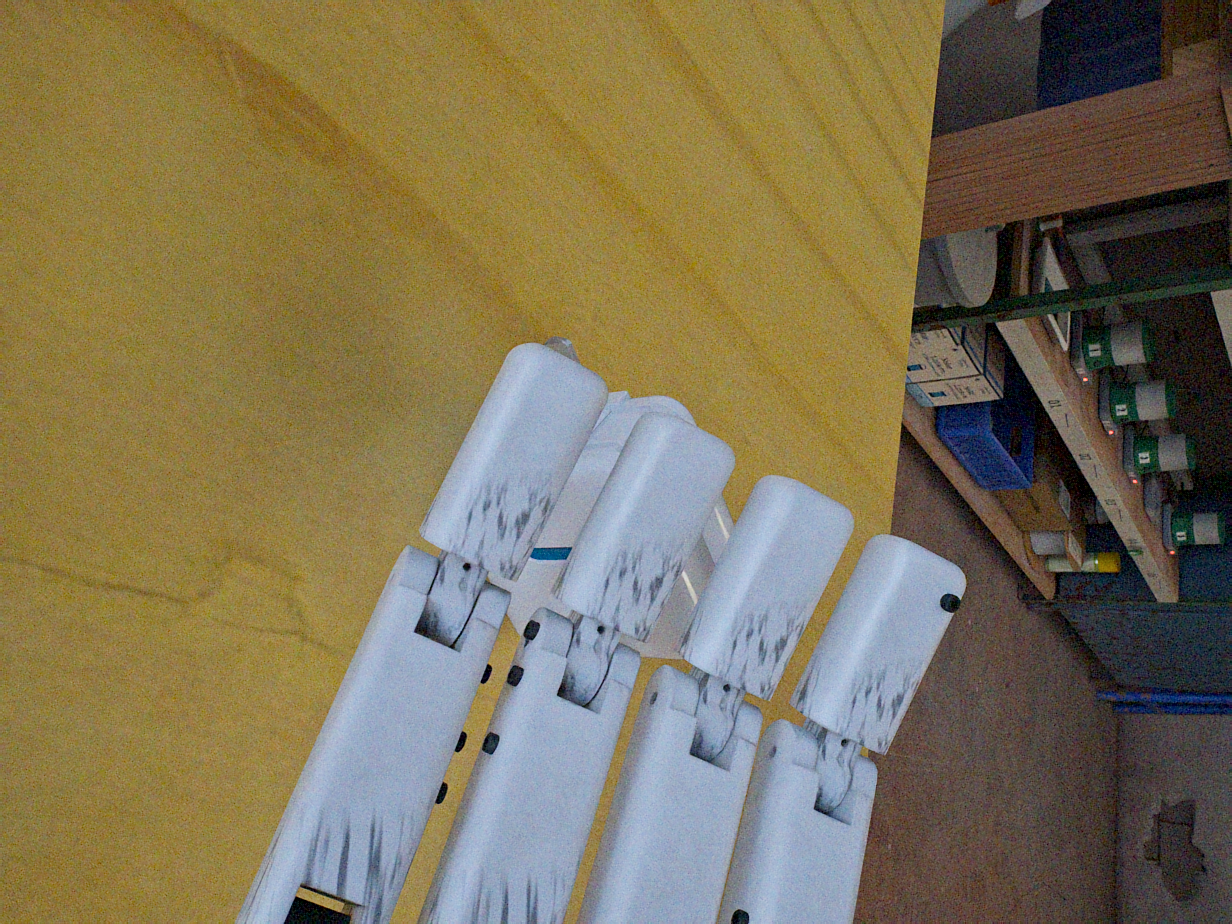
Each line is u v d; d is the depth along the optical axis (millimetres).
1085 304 1844
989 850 2949
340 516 189
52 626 148
